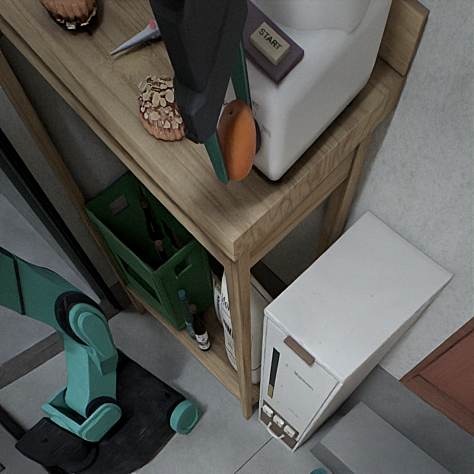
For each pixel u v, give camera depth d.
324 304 0.561
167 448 1.215
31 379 1.278
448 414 0.838
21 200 1.087
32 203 1.024
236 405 1.272
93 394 0.876
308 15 0.355
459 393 0.816
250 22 0.359
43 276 0.606
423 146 0.509
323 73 0.376
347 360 0.533
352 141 0.473
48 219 1.072
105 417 0.926
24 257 1.419
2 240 1.434
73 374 0.845
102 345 0.755
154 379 1.083
